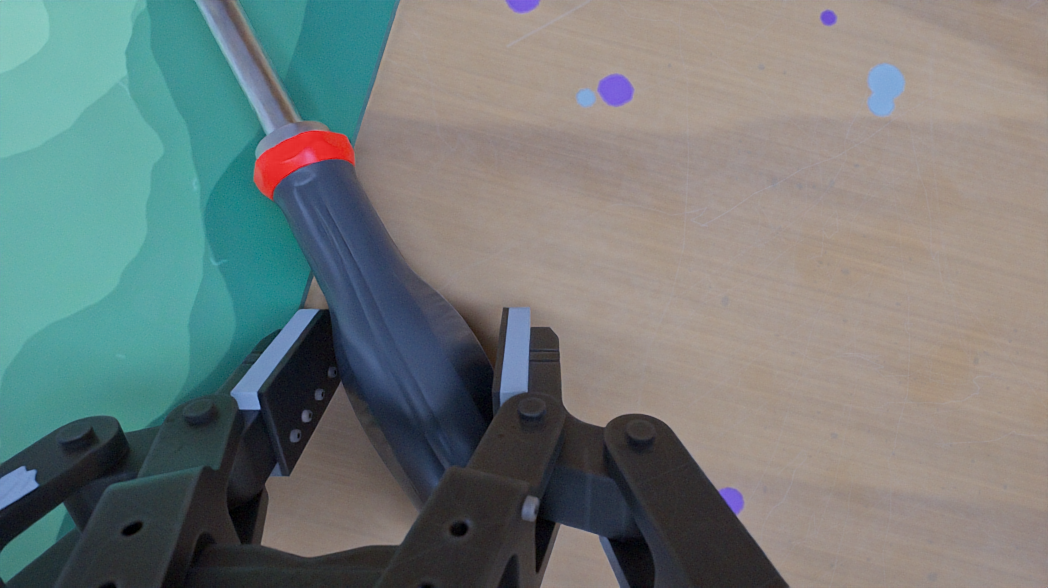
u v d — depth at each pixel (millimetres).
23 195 150
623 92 163
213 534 80
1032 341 159
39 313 147
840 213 161
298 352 120
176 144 153
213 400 101
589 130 162
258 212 152
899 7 169
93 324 147
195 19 157
